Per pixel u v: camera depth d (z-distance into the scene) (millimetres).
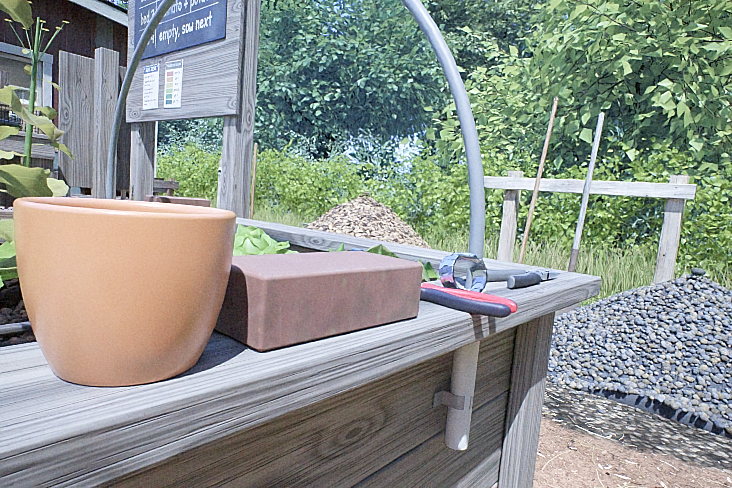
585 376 1972
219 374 290
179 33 2063
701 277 2218
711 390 1729
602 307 2331
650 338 1985
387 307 430
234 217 294
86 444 223
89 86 2475
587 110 6091
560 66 5841
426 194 7441
